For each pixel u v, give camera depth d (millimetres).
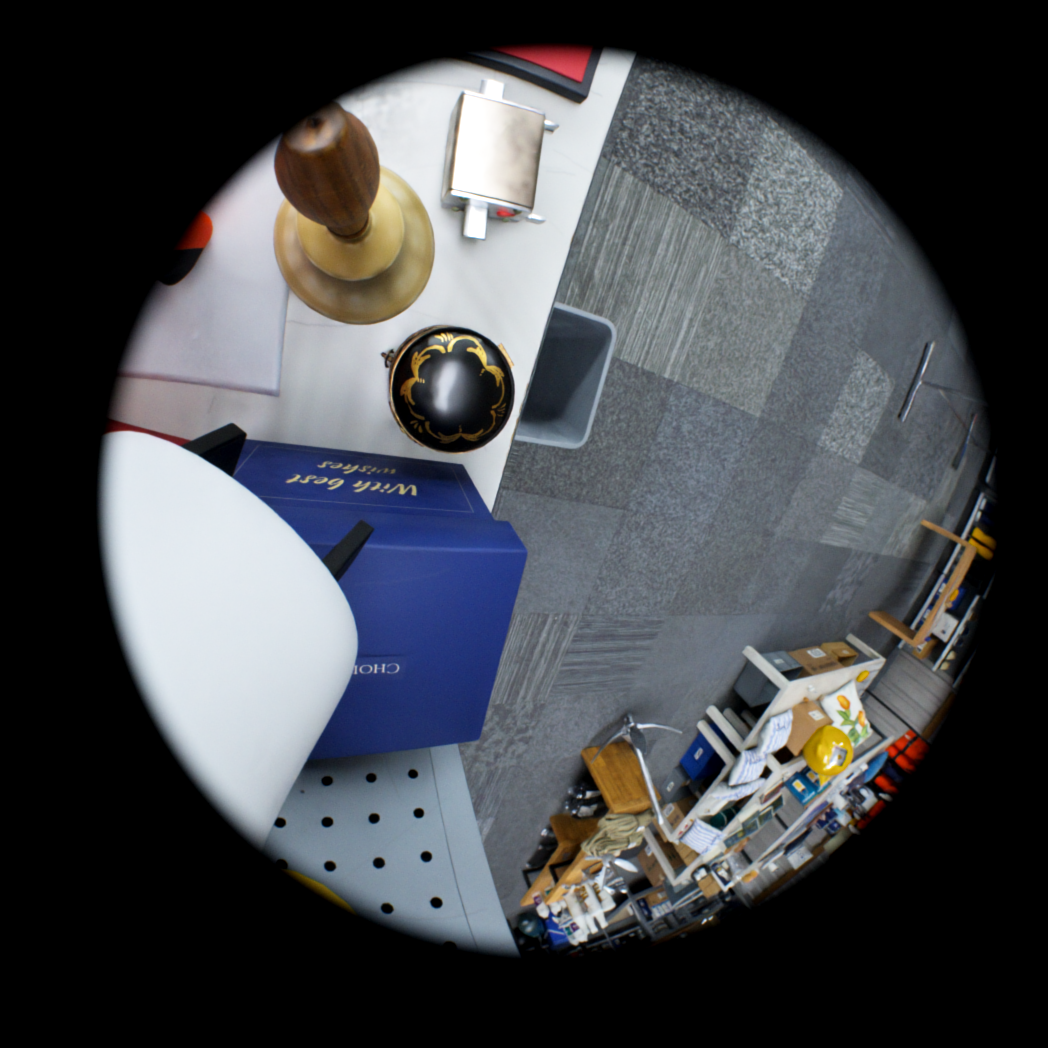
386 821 194
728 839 2482
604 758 2123
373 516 157
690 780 2853
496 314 233
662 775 2743
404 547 143
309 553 69
